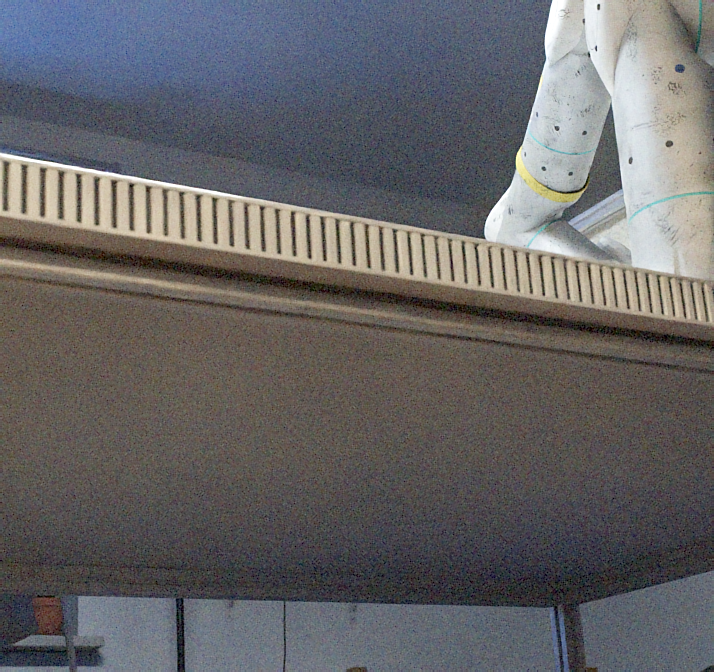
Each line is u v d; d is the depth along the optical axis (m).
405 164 4.935
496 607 4.810
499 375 1.414
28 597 2.417
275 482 1.786
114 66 4.195
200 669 4.204
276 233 1.041
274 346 1.288
